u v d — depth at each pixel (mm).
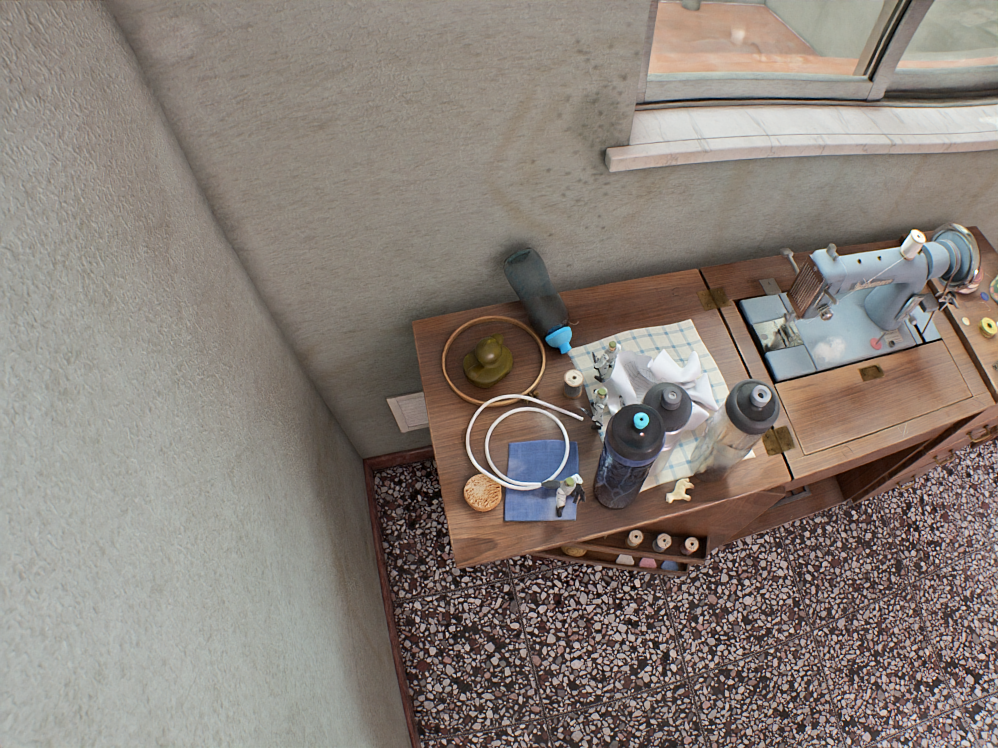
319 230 874
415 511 1644
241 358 821
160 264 583
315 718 728
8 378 304
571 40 676
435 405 960
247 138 688
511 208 933
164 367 562
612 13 646
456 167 832
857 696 1317
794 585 1499
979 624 1380
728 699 1353
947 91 993
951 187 1090
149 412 511
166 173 614
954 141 913
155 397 530
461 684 1405
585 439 925
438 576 1551
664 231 1065
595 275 1143
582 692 1388
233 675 536
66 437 361
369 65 647
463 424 943
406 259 983
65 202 392
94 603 345
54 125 380
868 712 1290
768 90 909
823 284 832
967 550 1497
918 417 925
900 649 1369
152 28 508
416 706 1374
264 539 756
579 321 1035
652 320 1034
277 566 778
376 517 1600
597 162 881
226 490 667
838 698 1321
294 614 789
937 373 968
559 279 1130
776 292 1060
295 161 747
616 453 682
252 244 858
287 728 621
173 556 492
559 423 934
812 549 1547
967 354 988
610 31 671
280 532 830
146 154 558
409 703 1351
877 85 915
